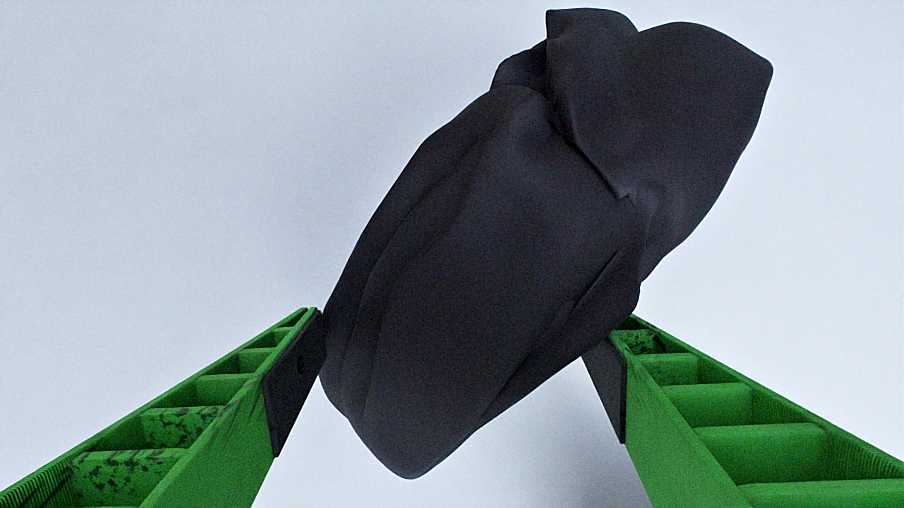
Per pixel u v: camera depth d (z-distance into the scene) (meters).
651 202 0.090
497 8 0.283
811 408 0.242
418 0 0.287
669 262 0.256
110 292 0.271
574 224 0.095
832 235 0.253
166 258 0.272
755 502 0.059
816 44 0.269
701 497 0.065
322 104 0.280
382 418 0.132
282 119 0.280
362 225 0.268
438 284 0.109
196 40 0.291
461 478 0.246
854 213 0.254
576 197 0.095
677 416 0.075
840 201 0.256
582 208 0.094
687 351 0.096
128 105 0.287
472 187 0.103
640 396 0.087
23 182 0.284
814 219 0.255
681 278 0.255
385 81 0.280
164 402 0.091
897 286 0.248
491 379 0.109
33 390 0.265
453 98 0.276
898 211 0.253
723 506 0.059
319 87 0.282
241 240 0.271
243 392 0.091
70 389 0.264
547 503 0.242
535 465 0.245
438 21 0.284
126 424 0.084
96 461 0.074
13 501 0.068
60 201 0.281
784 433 0.070
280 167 0.276
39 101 0.291
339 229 0.269
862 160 0.258
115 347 0.266
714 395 0.082
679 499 0.073
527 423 0.248
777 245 0.254
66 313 0.271
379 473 0.249
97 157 0.283
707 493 0.063
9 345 0.270
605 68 0.110
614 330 0.107
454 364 0.112
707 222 0.258
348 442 0.252
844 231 0.253
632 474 0.242
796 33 0.271
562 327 0.105
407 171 0.118
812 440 0.070
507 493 0.244
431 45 0.282
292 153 0.277
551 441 0.246
